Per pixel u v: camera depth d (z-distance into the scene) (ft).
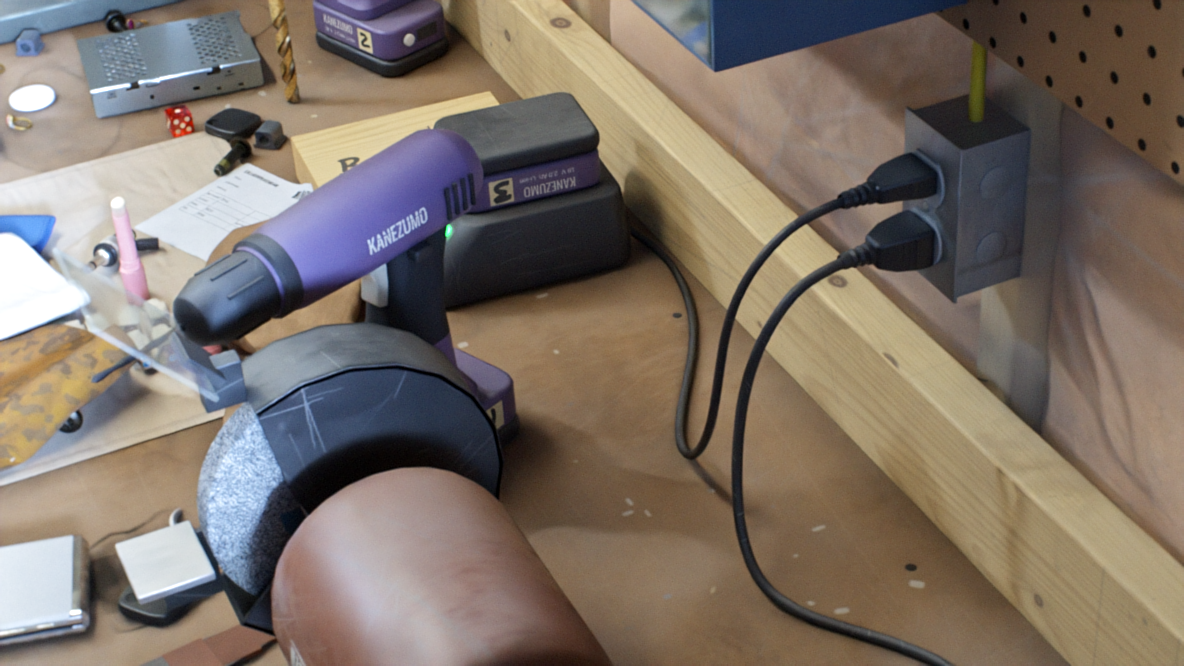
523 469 4.403
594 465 4.403
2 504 4.383
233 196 5.395
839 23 3.525
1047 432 4.162
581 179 4.922
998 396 4.216
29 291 4.897
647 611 4.018
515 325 4.854
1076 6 3.339
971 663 3.860
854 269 4.461
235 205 5.359
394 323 4.159
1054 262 4.040
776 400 4.565
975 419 4.004
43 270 4.965
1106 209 3.677
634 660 3.907
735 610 4.009
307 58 6.049
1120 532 3.710
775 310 3.867
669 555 4.152
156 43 5.965
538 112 4.967
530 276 4.941
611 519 4.253
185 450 4.511
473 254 4.860
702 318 4.844
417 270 4.131
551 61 5.488
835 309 4.342
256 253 3.822
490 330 4.842
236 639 3.981
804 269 4.470
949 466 4.067
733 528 4.212
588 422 4.530
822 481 4.324
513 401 4.437
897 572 4.079
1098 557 3.659
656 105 5.112
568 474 4.382
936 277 3.953
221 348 4.614
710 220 4.811
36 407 4.458
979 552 4.055
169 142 5.657
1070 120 3.797
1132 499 3.848
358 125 5.441
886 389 4.224
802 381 4.595
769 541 4.174
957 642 3.908
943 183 3.825
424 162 4.050
